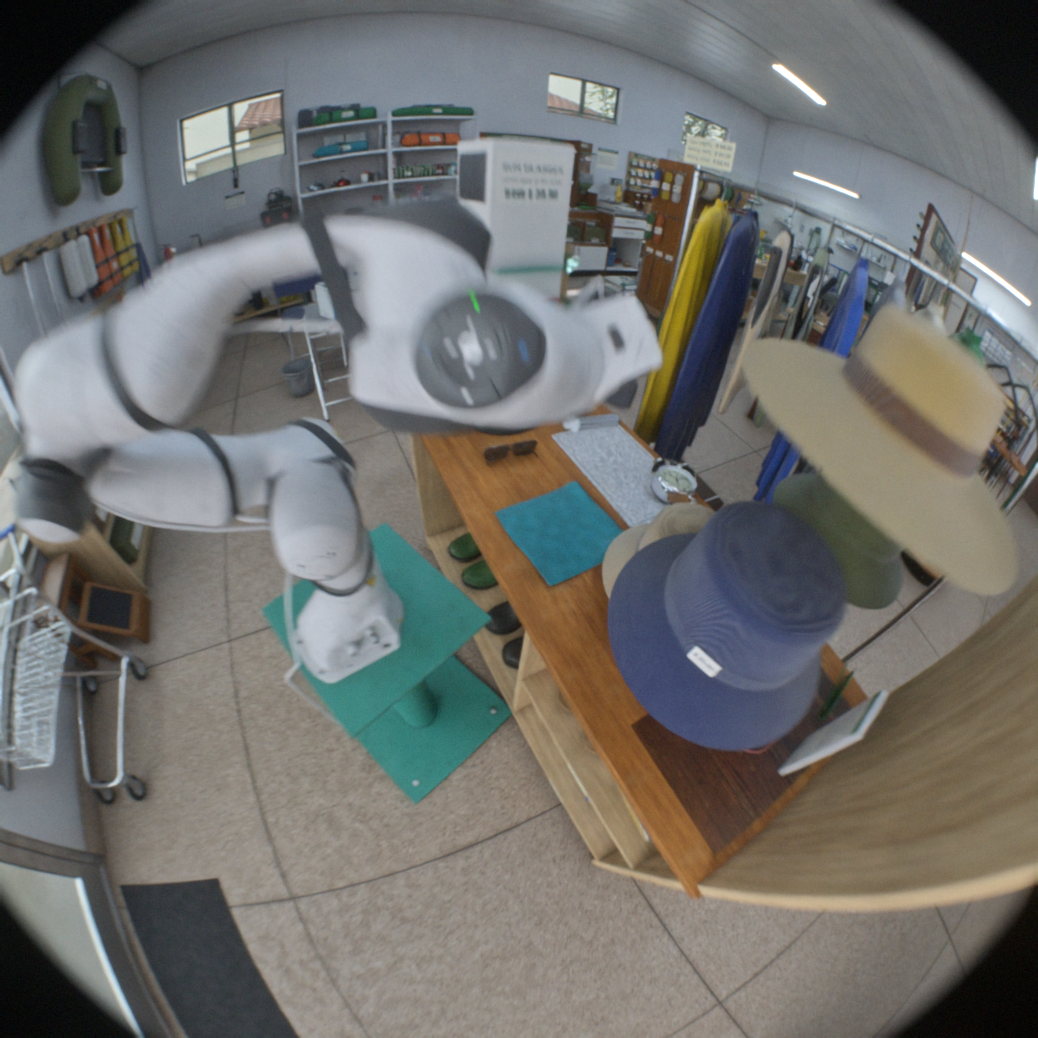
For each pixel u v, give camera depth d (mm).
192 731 1078
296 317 2365
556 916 834
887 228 3292
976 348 419
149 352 187
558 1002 616
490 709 1277
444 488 1502
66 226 935
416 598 784
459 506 884
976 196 1605
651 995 608
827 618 278
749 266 992
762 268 3217
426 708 1123
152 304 180
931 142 1371
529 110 3178
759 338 984
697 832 467
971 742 191
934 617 1525
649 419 1330
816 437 254
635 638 385
